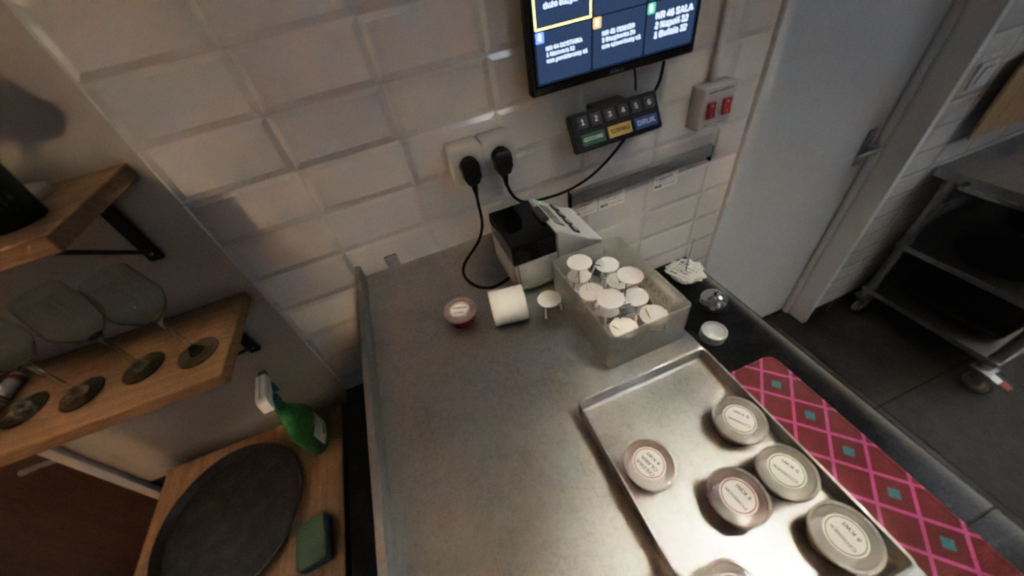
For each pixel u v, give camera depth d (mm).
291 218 717
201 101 560
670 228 1134
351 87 616
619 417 512
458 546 435
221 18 511
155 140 570
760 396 865
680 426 490
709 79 836
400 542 448
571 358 599
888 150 1383
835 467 738
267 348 891
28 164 535
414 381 616
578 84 698
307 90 598
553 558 412
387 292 795
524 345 633
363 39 582
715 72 819
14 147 518
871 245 1722
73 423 586
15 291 630
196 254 697
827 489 410
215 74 546
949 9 1112
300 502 882
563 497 455
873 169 1450
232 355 657
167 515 888
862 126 1318
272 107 596
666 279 1187
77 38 476
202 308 755
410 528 457
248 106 584
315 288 833
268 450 990
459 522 454
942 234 1666
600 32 651
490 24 629
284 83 582
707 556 389
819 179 1429
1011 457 1422
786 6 785
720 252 1507
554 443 505
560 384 568
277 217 707
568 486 463
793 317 2042
